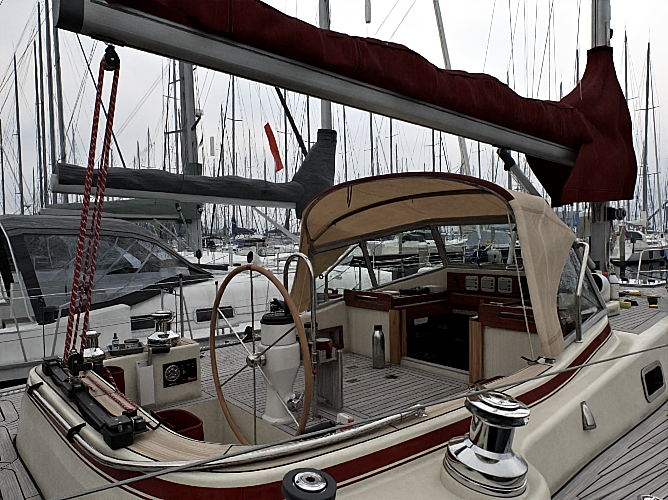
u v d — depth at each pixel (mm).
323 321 3702
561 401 1984
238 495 1221
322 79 2541
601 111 4360
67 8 1793
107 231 5569
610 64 4675
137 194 6506
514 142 3716
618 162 4357
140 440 1466
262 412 2563
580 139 4207
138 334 5529
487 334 2916
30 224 5166
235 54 2224
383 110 2853
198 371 2835
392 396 2778
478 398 1367
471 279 3750
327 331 3710
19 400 2846
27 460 2006
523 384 1941
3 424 2474
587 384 2137
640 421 2345
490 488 1282
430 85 2929
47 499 1723
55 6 1836
